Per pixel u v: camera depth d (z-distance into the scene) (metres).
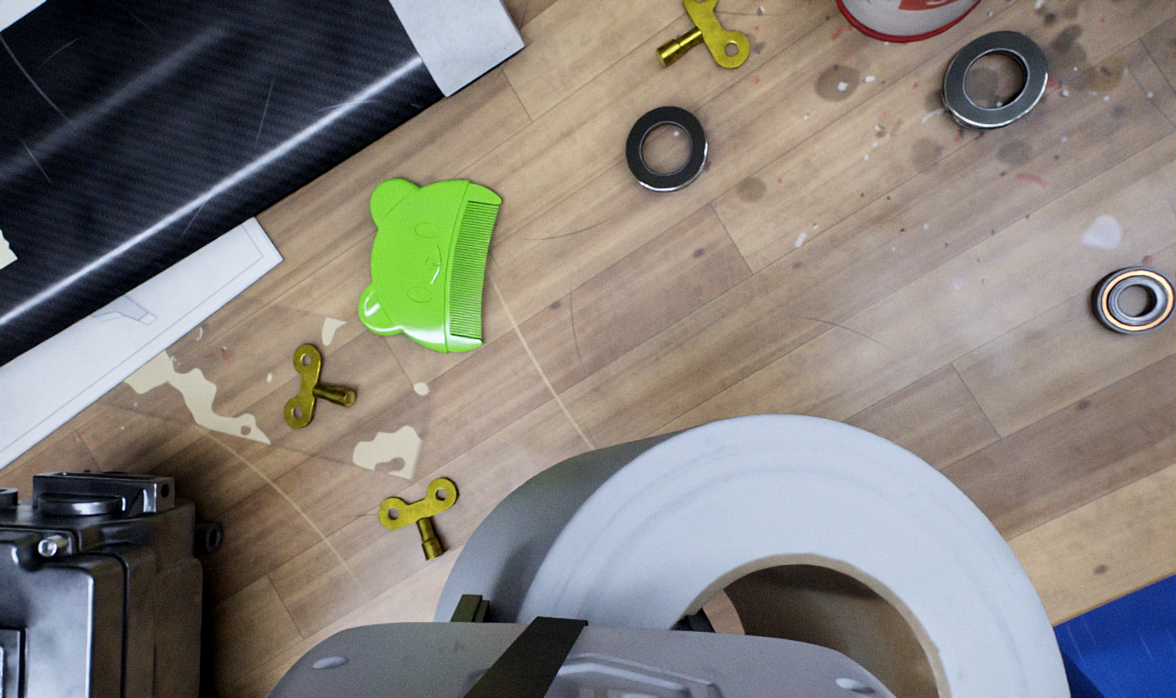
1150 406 0.470
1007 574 0.262
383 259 0.531
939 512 0.259
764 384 0.504
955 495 0.261
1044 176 0.472
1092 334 0.472
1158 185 0.463
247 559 0.573
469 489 0.542
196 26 0.533
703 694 0.142
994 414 0.483
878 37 0.478
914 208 0.484
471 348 0.531
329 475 0.558
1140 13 0.460
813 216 0.493
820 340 0.497
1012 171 0.474
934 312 0.485
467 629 0.170
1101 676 1.316
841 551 0.248
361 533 0.557
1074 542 0.480
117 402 0.582
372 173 0.540
